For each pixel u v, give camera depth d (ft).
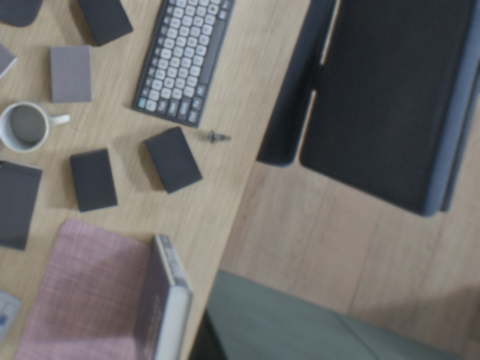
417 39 2.918
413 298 5.445
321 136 3.657
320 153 3.606
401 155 2.790
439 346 5.429
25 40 3.111
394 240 5.466
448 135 2.578
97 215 3.075
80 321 3.048
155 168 3.084
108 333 3.045
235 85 3.100
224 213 3.074
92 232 3.065
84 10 3.018
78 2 3.020
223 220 3.073
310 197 5.483
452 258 5.460
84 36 3.112
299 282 5.453
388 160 2.882
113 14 3.017
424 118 2.694
